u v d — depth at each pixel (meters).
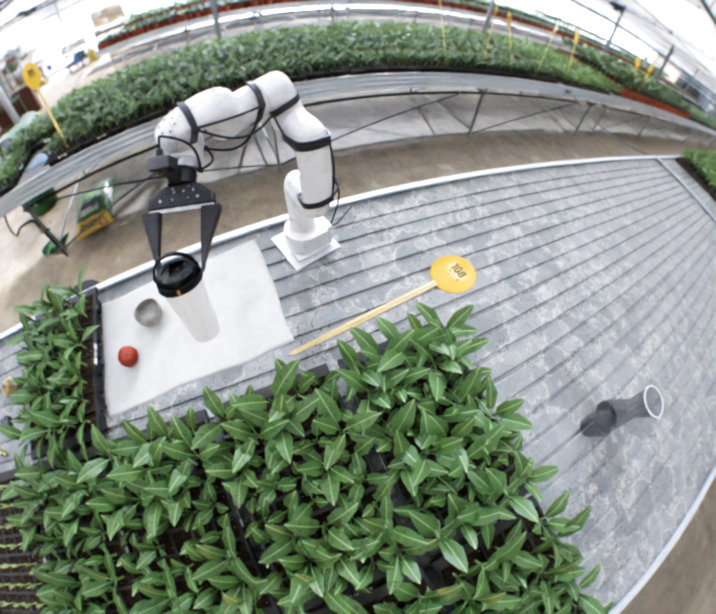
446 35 2.439
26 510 0.409
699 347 0.873
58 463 0.550
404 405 0.609
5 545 0.377
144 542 0.470
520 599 0.413
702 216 1.479
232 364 0.792
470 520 0.501
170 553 0.498
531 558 0.455
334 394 0.658
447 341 0.713
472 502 0.539
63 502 0.457
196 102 0.427
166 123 0.423
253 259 0.964
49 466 0.540
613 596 0.462
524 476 0.563
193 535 0.525
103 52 3.832
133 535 0.455
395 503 0.641
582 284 0.996
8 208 1.250
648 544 0.524
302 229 0.886
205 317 0.562
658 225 1.272
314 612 0.462
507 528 0.559
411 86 1.975
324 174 0.630
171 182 0.482
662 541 0.519
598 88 2.590
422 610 0.422
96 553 0.460
